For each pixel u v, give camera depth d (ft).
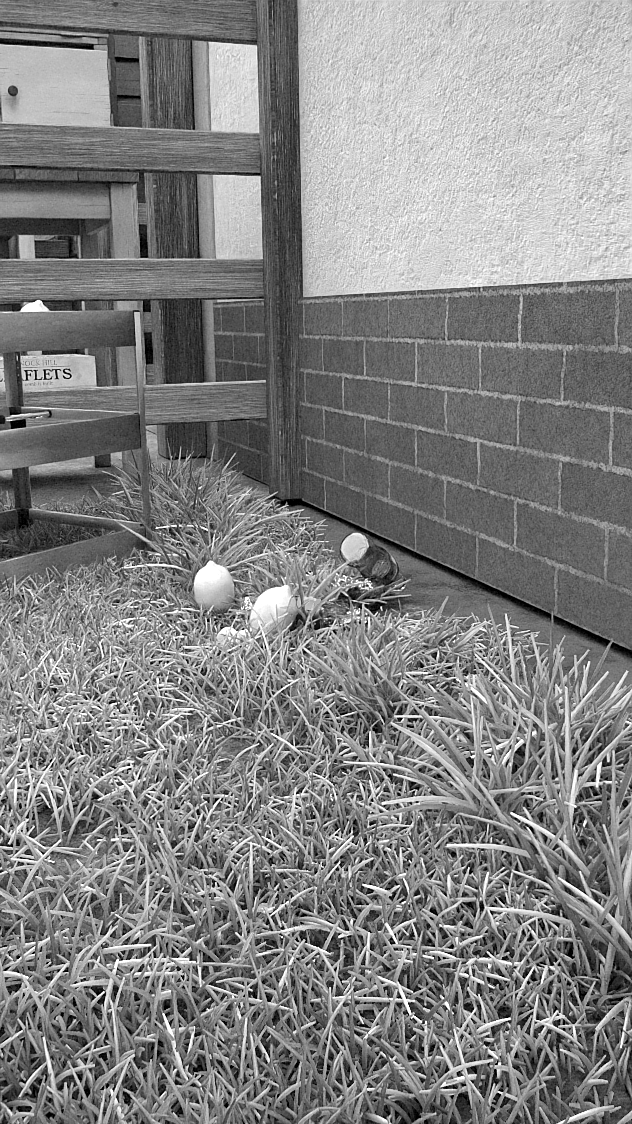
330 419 7.303
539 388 4.818
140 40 9.759
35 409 6.515
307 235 7.488
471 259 5.359
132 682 3.878
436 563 6.125
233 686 3.760
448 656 4.069
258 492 8.407
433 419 5.842
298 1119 1.734
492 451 5.271
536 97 4.677
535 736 3.084
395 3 5.865
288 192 7.493
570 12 4.381
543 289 4.709
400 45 5.859
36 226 9.363
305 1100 1.729
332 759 3.171
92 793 3.072
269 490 8.213
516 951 2.168
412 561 6.185
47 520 6.650
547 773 2.438
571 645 4.586
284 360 7.735
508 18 4.821
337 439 7.216
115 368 14.609
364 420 6.748
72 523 6.520
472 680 3.863
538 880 2.357
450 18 5.314
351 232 6.752
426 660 4.171
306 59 7.187
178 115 9.734
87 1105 1.712
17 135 7.074
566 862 2.392
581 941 2.222
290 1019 2.002
